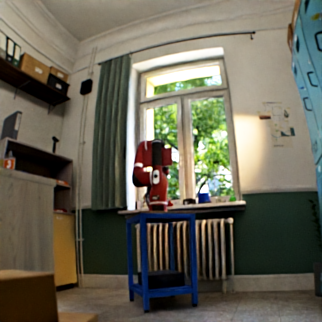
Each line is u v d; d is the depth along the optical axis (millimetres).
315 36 789
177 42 2607
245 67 2493
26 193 840
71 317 626
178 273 2063
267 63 2410
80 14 2471
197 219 2688
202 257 2528
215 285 2623
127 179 2771
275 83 2400
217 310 1869
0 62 1843
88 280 3079
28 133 2656
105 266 3016
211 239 2550
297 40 1173
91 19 2575
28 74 2139
